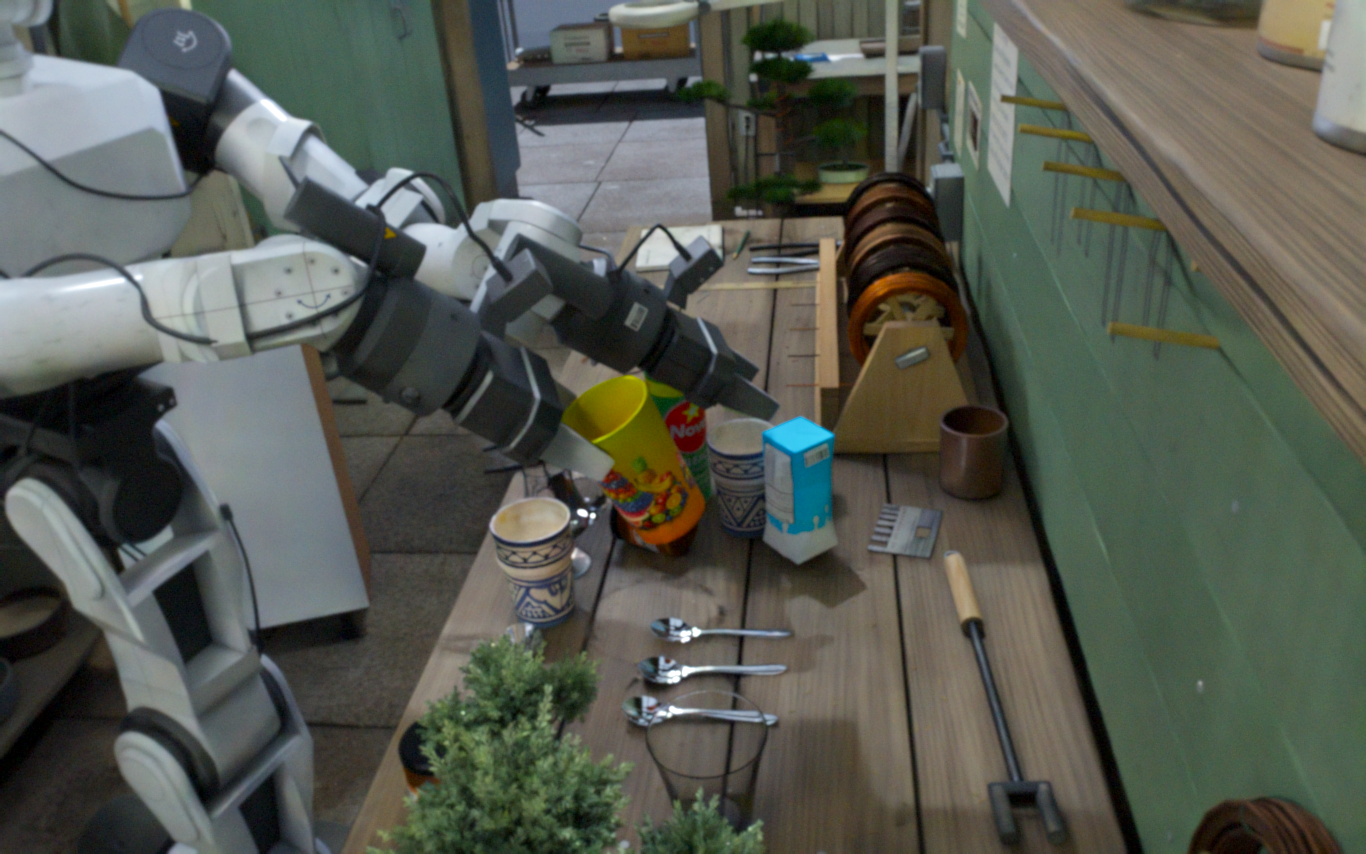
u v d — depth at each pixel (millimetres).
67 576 1151
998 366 1507
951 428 1285
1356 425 162
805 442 1104
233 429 2173
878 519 1240
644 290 995
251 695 1331
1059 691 978
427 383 782
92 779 2156
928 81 2322
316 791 2089
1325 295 176
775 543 1166
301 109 3825
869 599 1115
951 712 966
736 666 1036
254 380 2139
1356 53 232
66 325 680
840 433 1357
